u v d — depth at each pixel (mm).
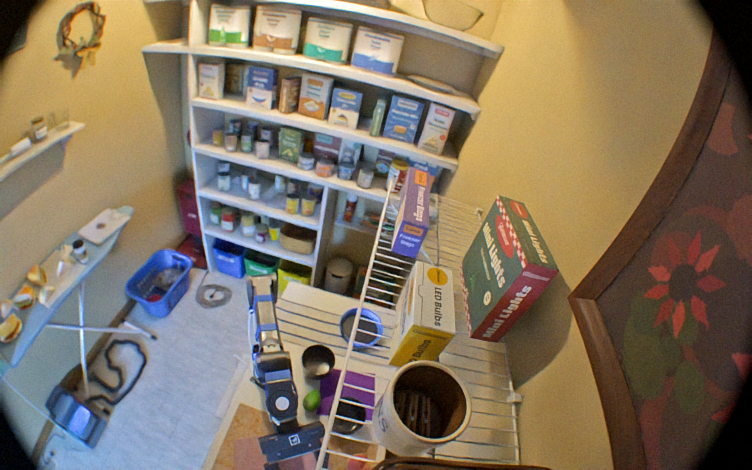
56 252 1028
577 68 494
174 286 1791
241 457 694
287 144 1604
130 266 1731
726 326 131
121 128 1341
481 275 542
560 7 579
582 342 345
